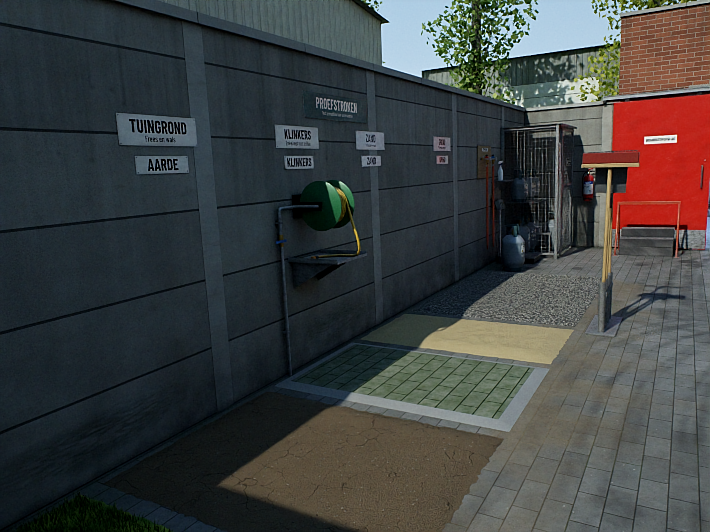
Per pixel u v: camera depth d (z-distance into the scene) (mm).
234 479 2531
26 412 2344
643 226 8501
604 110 8557
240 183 3403
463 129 6726
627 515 2192
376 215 4923
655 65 8128
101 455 2662
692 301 5353
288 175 3810
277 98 3670
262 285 3628
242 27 3318
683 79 7986
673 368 3687
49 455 2439
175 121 2945
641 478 2440
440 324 4825
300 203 3821
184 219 3035
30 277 2331
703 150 7955
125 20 2663
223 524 2241
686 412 3047
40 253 2363
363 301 4798
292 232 3880
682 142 8066
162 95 2870
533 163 9216
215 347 3282
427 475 2491
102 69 2571
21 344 2312
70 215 2470
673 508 2223
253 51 3448
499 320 5006
